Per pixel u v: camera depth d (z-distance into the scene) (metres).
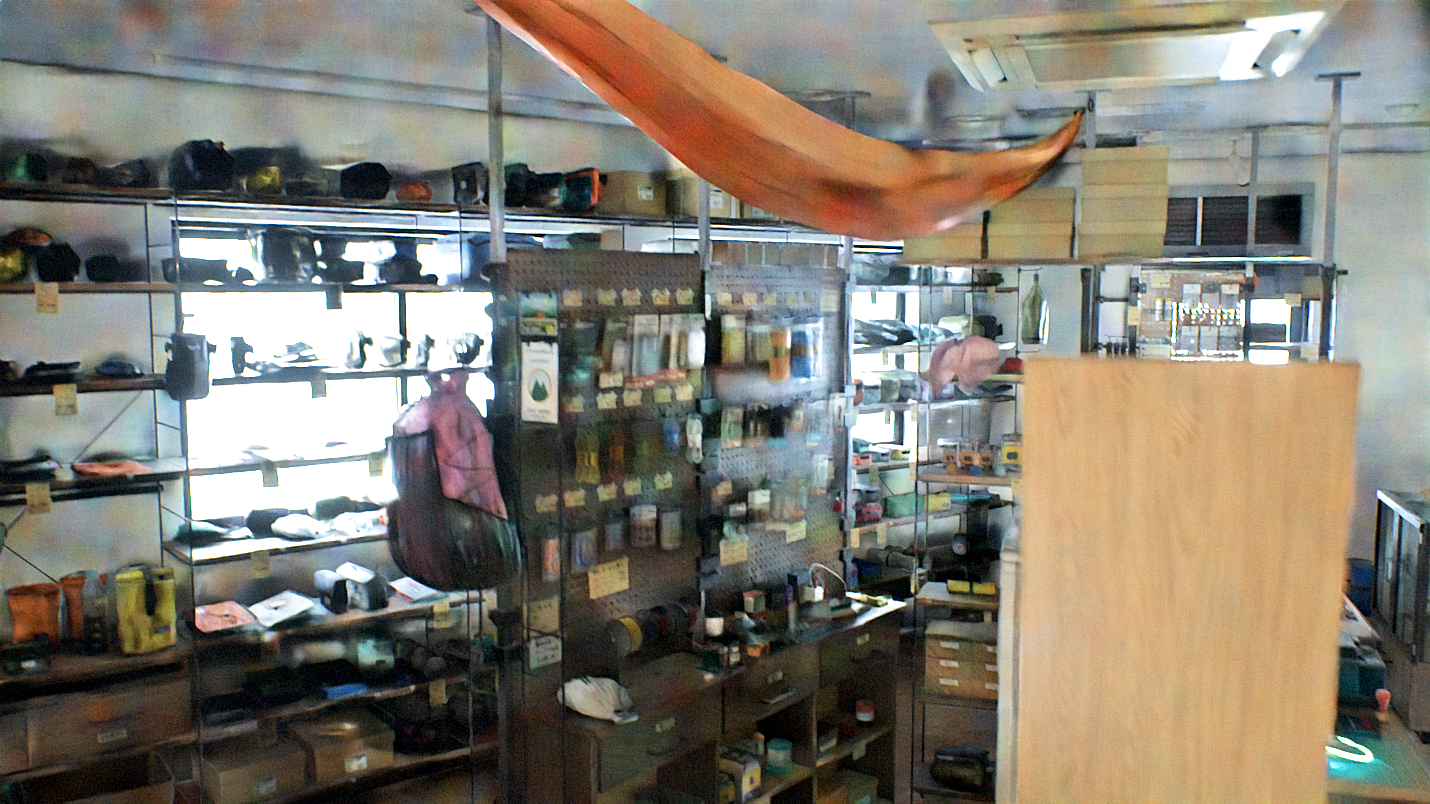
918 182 2.920
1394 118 4.614
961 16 2.904
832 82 3.824
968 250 3.801
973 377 3.813
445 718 4.463
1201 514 1.187
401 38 3.160
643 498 3.337
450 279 4.200
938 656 4.011
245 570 4.001
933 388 3.866
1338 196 5.833
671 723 3.062
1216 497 1.178
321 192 3.798
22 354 3.537
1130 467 1.198
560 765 2.933
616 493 3.256
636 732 2.957
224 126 3.848
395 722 4.247
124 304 3.702
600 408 3.176
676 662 3.348
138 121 3.687
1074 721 1.283
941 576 6.129
